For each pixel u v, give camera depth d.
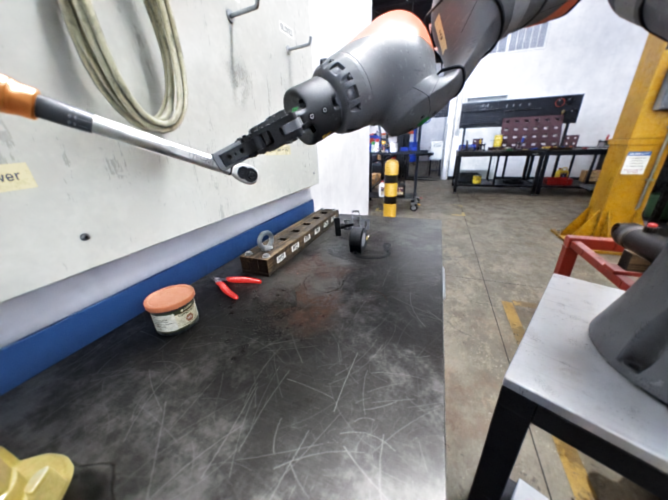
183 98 0.435
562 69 5.839
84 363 0.387
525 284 2.109
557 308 0.460
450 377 1.319
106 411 0.315
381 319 0.456
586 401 0.299
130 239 0.437
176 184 0.504
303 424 0.291
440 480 0.239
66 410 0.318
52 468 0.234
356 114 0.350
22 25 0.303
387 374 0.349
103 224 0.398
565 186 4.878
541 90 6.093
